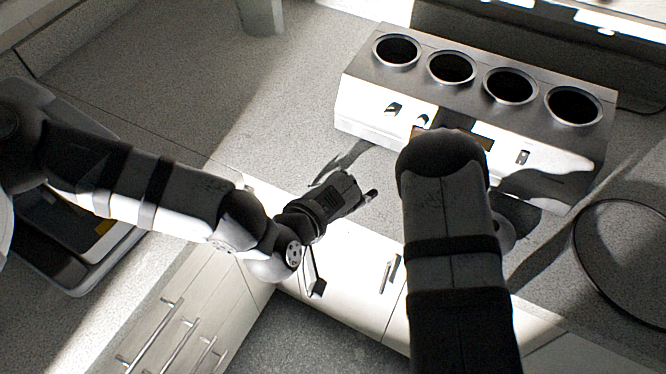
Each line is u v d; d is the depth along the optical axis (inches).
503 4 38.63
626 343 27.01
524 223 32.02
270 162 35.46
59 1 41.18
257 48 44.00
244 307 52.05
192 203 15.88
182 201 15.75
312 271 21.76
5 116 13.89
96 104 39.45
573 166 29.19
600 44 38.17
